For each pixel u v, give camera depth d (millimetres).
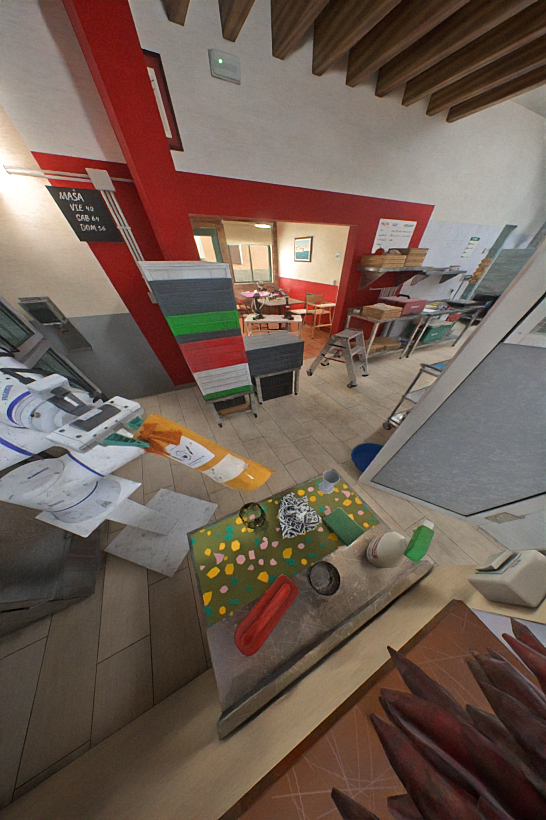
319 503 687
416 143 1823
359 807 102
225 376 1594
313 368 2825
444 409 775
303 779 209
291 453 1788
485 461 871
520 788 100
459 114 1714
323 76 1352
